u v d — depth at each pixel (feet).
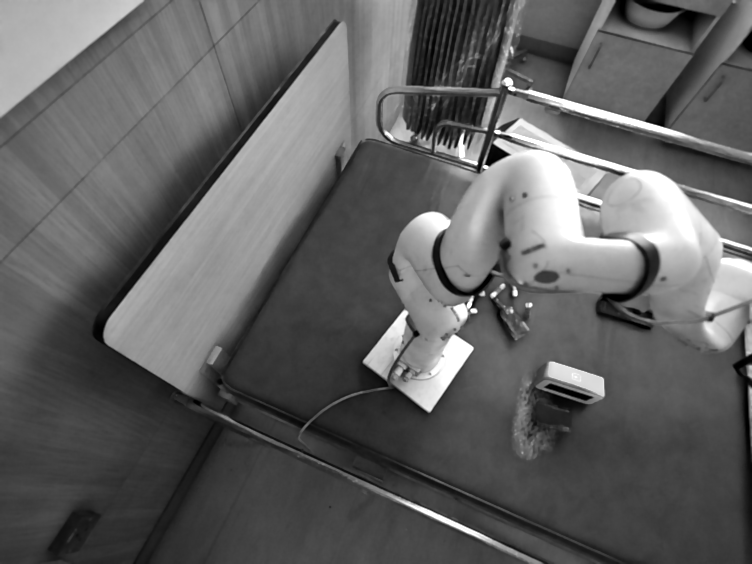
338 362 3.258
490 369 3.274
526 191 1.566
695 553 2.734
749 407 3.150
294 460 5.138
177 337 2.881
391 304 3.511
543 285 1.539
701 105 7.020
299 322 3.415
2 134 1.794
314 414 3.076
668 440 3.051
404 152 4.346
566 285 1.518
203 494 4.936
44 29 1.685
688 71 7.552
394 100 7.456
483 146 4.159
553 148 3.896
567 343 3.387
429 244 2.107
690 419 3.129
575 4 8.039
